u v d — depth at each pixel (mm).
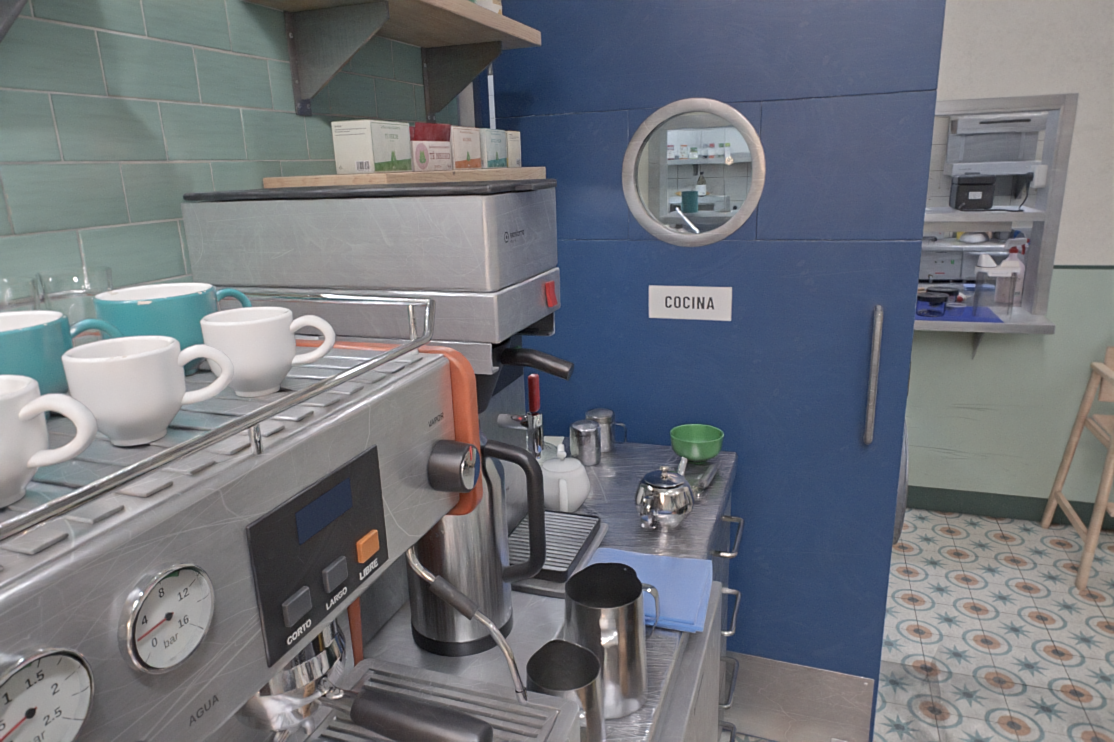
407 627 1057
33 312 521
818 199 1653
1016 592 2731
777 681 2003
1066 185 2888
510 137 1618
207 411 511
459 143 1370
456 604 677
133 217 945
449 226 785
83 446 367
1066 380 3065
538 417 1207
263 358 520
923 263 5613
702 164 6559
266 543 440
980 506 3302
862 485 1784
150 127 960
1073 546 3030
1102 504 2665
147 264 968
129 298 616
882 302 1661
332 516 499
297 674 506
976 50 2870
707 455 1637
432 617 982
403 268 817
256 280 888
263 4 1130
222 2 1061
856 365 1717
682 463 1467
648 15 1682
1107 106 2781
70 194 864
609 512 1460
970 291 3579
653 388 1913
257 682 444
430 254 801
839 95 1585
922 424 3298
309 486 477
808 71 1594
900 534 2896
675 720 987
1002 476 3245
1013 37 2820
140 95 944
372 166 1112
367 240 823
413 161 1232
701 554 1292
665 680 984
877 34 1531
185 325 573
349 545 521
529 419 1209
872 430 1688
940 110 2951
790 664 1976
